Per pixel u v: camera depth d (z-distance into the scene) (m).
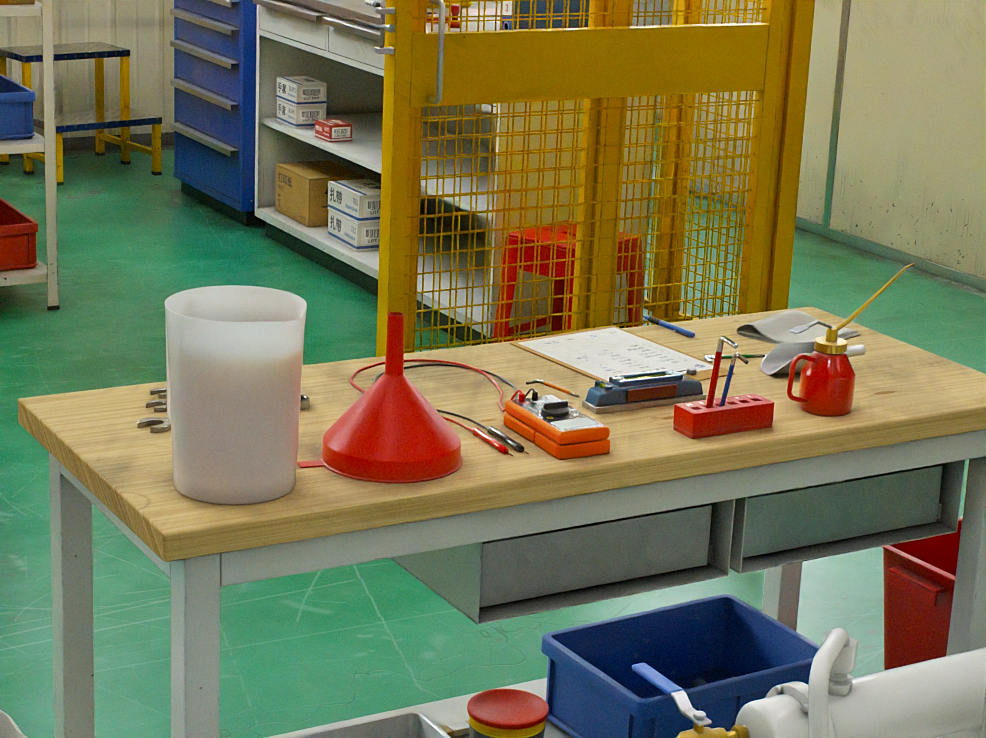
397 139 5.012
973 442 3.239
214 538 2.570
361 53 6.716
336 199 7.127
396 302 5.137
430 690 4.006
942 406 3.192
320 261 7.266
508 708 3.265
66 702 3.111
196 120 8.081
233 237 7.631
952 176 7.429
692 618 3.607
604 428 2.888
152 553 2.682
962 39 7.308
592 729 3.354
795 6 5.612
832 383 3.099
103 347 6.171
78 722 3.131
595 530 2.971
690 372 3.285
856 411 3.147
